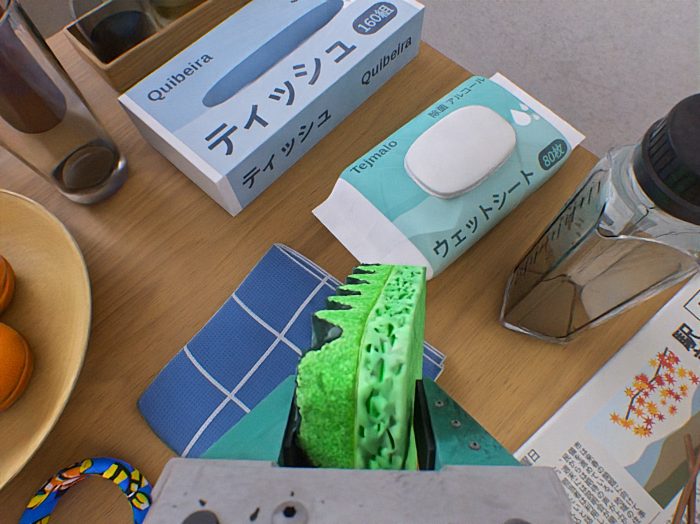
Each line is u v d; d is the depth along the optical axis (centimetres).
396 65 38.7
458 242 28.8
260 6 36.6
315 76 33.4
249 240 33.6
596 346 29.7
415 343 14.6
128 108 32.8
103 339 30.9
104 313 31.7
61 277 31.6
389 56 36.8
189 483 7.9
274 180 35.4
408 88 38.9
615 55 53.8
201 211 34.7
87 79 40.5
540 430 27.3
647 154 15.4
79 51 39.4
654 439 26.8
